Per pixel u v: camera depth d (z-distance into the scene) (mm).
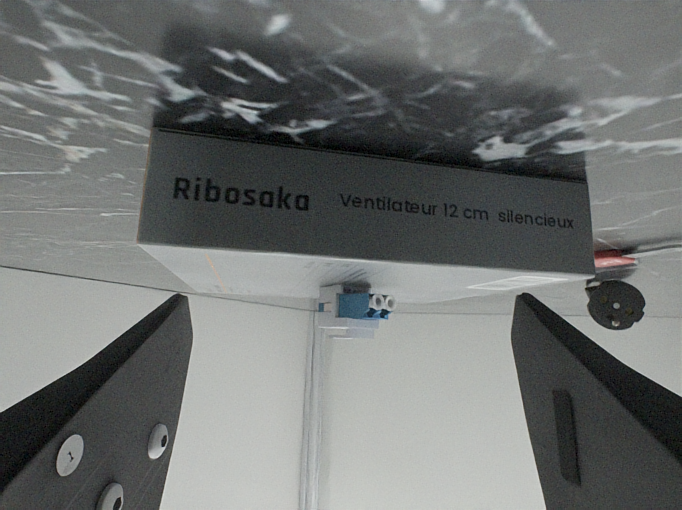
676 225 176
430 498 822
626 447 60
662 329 747
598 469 66
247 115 98
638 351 753
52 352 413
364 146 112
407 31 69
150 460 80
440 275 130
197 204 103
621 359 759
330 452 906
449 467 821
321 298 171
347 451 894
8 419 58
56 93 92
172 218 101
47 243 262
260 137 109
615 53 73
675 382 726
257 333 753
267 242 105
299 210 108
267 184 108
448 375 854
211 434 628
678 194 140
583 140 105
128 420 72
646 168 120
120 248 271
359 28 69
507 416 803
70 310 432
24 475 51
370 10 65
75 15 69
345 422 907
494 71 79
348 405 912
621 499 61
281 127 103
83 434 61
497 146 110
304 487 880
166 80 86
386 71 80
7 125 108
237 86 87
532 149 111
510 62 76
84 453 61
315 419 900
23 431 56
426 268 118
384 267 118
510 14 65
